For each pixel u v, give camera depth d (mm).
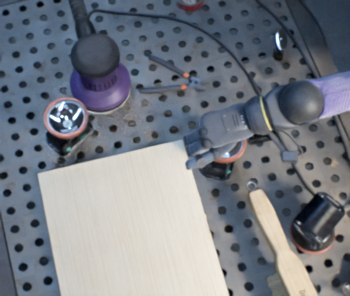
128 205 1383
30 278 1340
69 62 1552
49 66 1548
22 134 1475
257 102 1141
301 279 1258
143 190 1396
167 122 1485
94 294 1306
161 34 1703
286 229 1379
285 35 1504
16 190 1419
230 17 1705
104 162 1424
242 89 1519
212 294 1304
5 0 1626
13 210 1458
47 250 1364
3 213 1398
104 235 1356
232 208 1399
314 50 1561
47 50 1566
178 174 1411
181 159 1425
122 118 1490
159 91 1508
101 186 1401
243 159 1446
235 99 1508
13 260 1356
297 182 1423
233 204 1403
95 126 1482
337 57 2570
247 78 1531
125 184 1402
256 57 1554
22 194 1415
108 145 1462
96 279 1318
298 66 1543
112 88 1463
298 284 1254
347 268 1344
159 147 1438
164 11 1610
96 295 1305
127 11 1611
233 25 1592
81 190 1397
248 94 1513
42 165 1548
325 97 1148
